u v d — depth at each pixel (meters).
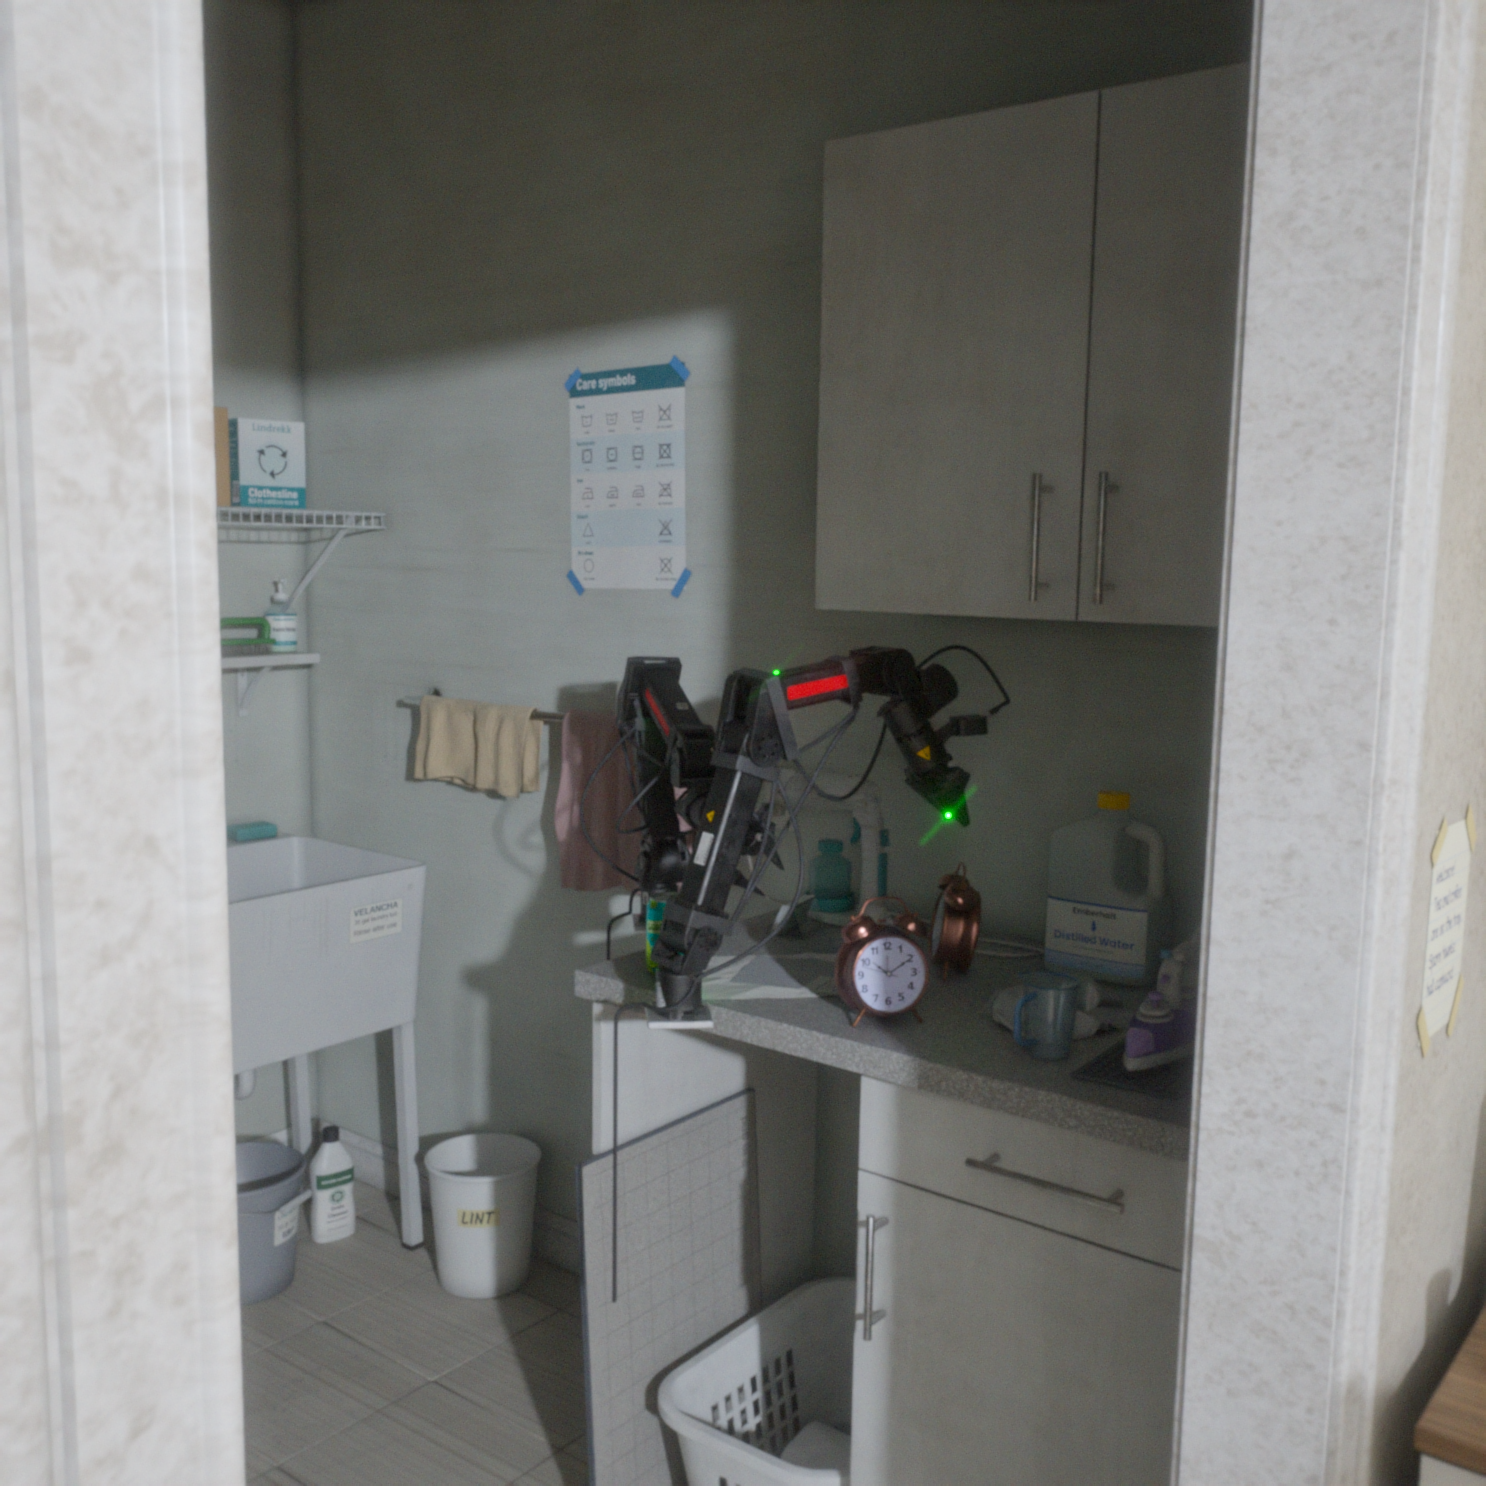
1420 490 1.092
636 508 2.847
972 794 2.451
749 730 1.933
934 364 2.071
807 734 2.648
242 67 3.266
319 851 3.363
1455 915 1.354
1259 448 1.125
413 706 3.313
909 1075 1.832
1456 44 1.054
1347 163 1.068
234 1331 0.343
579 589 2.960
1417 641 1.118
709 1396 2.339
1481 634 1.338
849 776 2.460
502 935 3.199
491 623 3.131
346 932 2.976
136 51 0.300
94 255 0.295
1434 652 1.209
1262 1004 1.163
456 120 3.058
